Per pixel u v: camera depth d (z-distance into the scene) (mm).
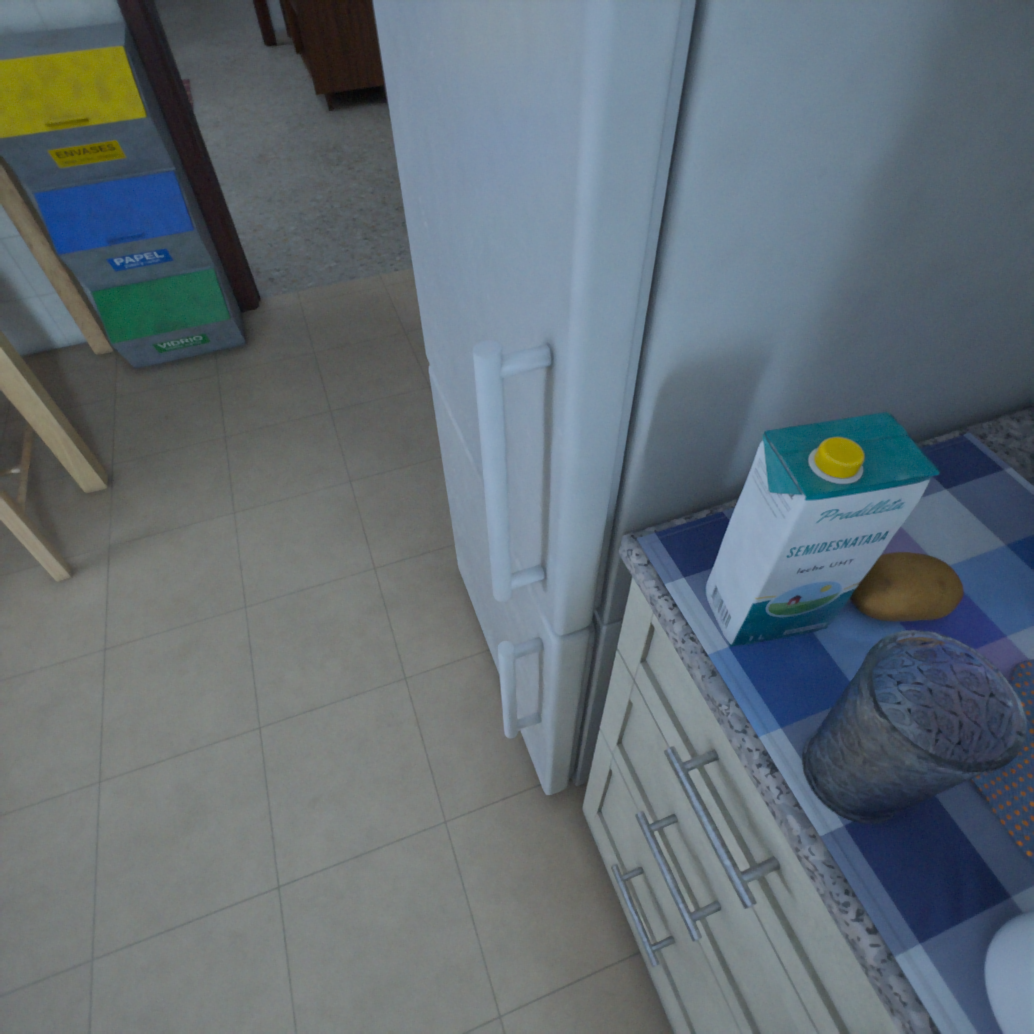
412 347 2292
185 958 1158
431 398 2115
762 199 416
